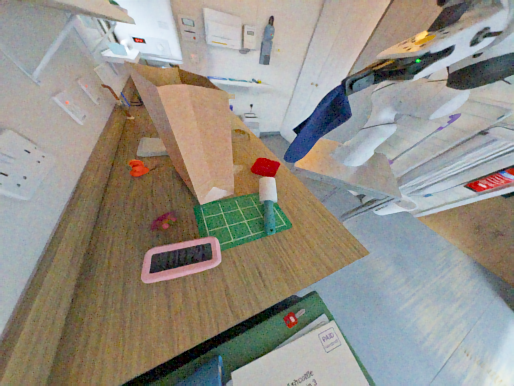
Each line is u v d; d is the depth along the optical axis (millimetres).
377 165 718
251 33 1381
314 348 266
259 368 241
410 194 1519
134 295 250
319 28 1493
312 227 400
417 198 1575
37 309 192
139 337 217
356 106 1405
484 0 187
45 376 179
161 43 1129
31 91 304
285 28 1468
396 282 1096
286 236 369
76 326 216
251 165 572
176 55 1216
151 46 1126
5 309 178
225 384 228
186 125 215
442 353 842
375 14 1095
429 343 867
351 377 247
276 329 281
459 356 843
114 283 258
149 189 419
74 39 531
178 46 1178
